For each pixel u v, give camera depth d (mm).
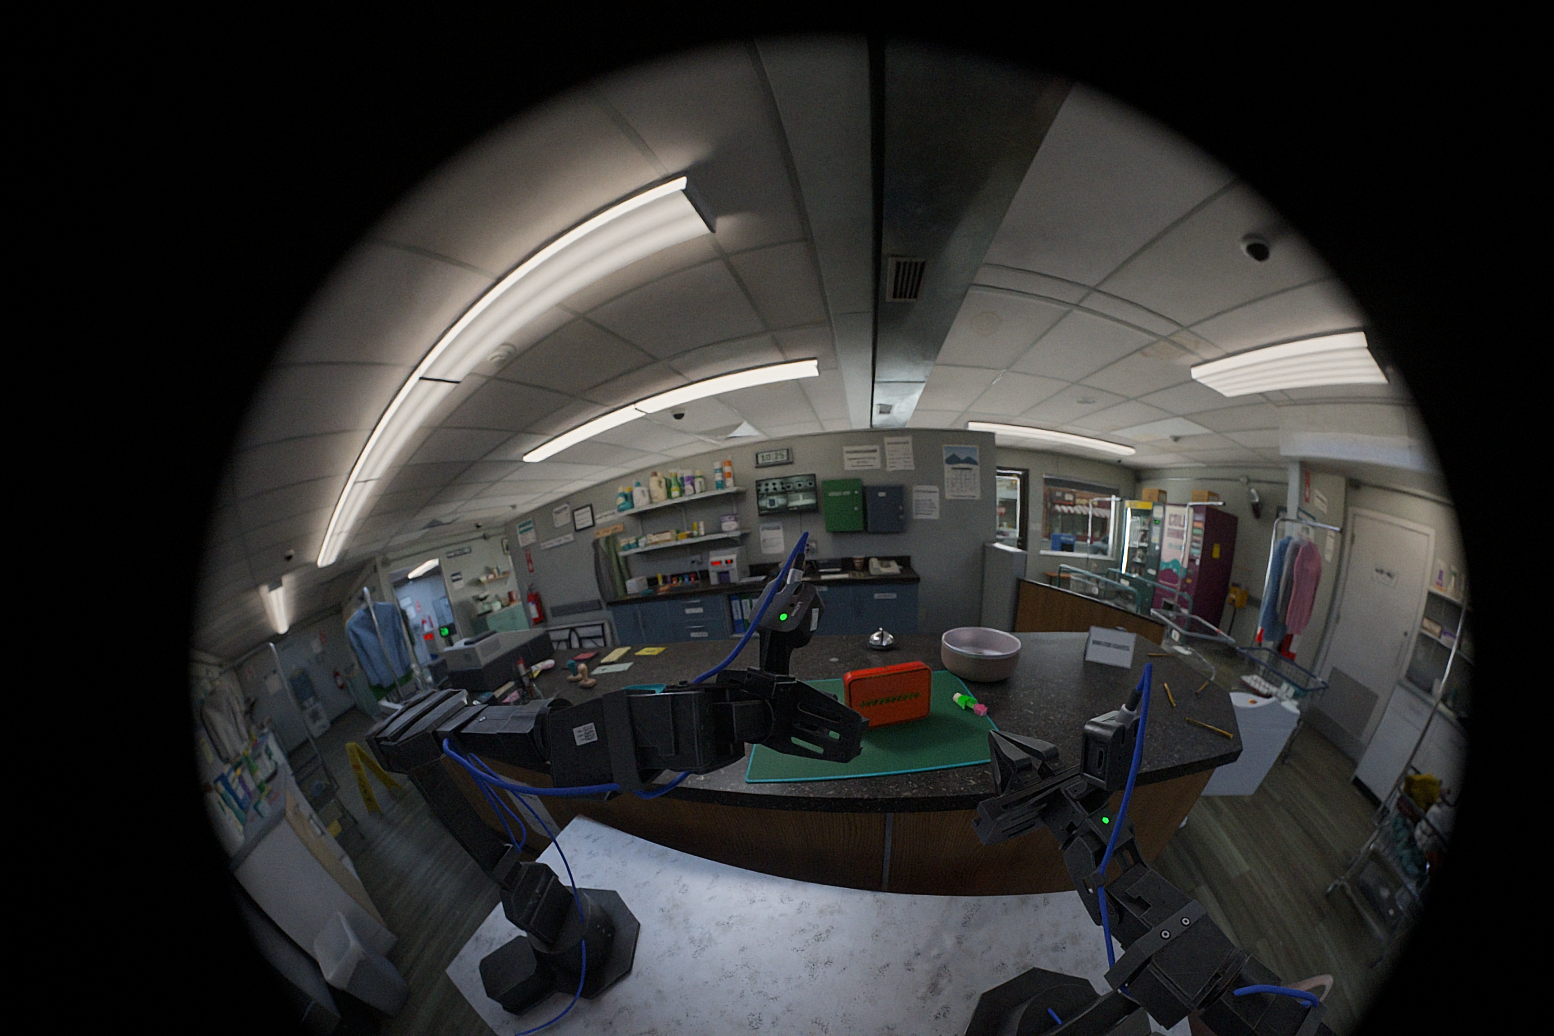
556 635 3357
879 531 2575
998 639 893
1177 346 725
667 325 909
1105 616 1481
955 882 651
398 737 139
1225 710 522
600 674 1021
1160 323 631
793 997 314
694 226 368
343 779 1182
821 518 2648
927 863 620
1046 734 586
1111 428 2426
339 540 812
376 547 1619
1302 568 736
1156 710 589
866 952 372
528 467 2065
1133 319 706
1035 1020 198
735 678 308
